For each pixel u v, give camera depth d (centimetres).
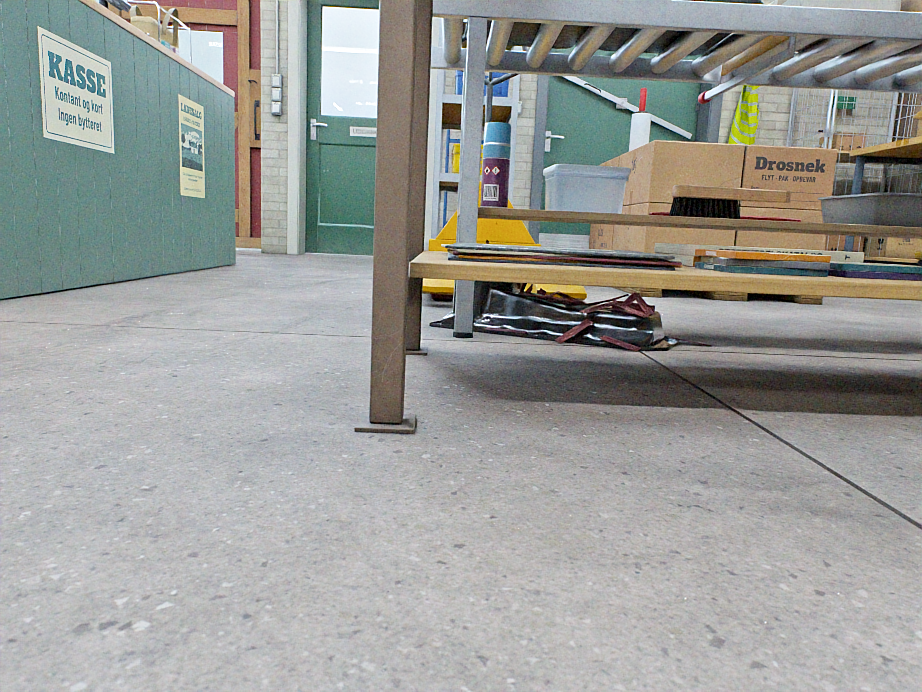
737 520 60.4
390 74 76.1
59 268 208.9
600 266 94.3
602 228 374.4
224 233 360.6
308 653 38.8
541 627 42.5
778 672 39.2
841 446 84.7
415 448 76.0
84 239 222.4
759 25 147.1
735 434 87.8
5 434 74.4
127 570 47.0
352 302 219.7
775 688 37.8
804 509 63.7
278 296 227.1
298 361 121.1
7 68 181.4
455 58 186.3
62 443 72.3
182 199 302.4
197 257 323.1
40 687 35.2
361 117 553.3
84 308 176.0
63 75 206.8
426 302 230.4
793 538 57.3
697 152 287.5
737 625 43.8
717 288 85.8
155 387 97.8
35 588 44.3
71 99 211.6
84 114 219.3
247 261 418.8
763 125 535.8
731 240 293.6
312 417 86.3
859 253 113.8
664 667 39.1
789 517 61.7
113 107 237.9
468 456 74.1
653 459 76.1
